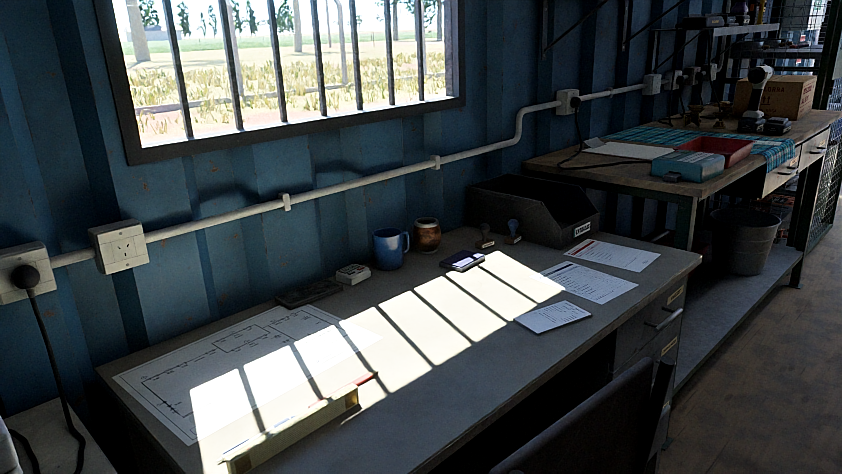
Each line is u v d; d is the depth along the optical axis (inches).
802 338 99.41
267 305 52.65
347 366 42.57
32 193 38.84
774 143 81.84
